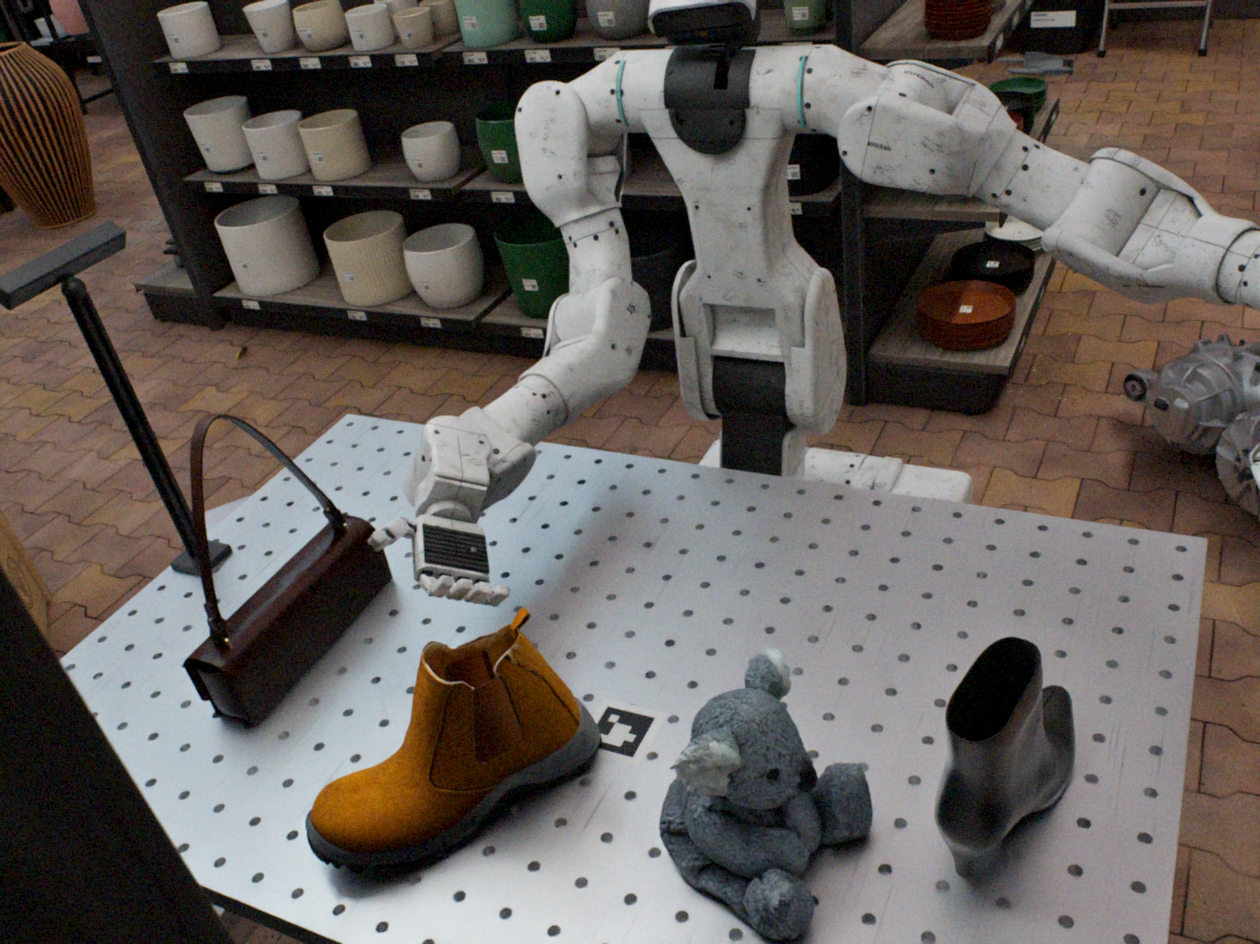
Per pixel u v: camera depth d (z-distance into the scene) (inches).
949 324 108.49
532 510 58.86
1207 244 44.74
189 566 58.31
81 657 54.03
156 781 46.70
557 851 40.63
